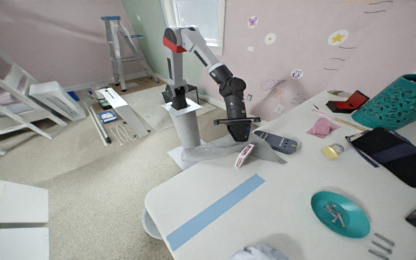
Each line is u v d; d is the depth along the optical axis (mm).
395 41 617
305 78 966
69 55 2229
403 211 324
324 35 767
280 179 396
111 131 1595
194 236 298
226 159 457
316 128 548
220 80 397
